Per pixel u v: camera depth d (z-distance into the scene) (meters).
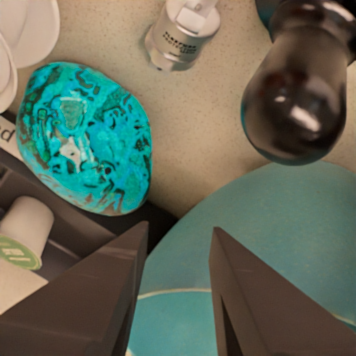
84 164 0.362
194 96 0.381
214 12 0.318
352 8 0.278
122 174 0.372
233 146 0.405
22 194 0.533
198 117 0.395
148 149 0.384
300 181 0.342
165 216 0.483
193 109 0.390
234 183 0.362
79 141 0.358
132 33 0.357
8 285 0.568
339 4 0.264
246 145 0.400
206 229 0.324
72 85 0.365
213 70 0.360
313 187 0.336
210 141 0.408
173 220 0.485
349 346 0.106
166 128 0.413
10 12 0.313
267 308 0.119
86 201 0.382
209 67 0.359
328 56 0.249
